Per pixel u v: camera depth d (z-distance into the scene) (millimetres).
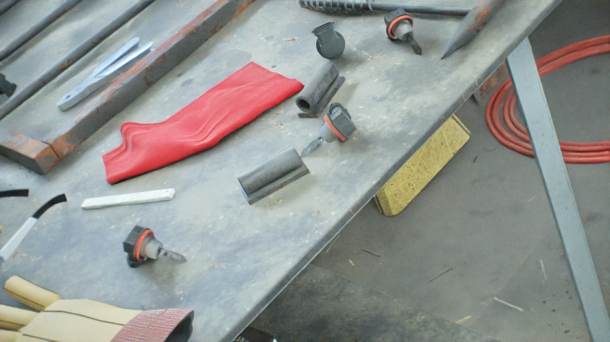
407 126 924
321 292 1777
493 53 969
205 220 923
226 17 1239
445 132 2252
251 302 807
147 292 868
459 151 2292
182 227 927
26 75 1351
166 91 1159
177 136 1036
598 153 2089
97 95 1159
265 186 920
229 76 1127
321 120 986
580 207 1999
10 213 1067
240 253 864
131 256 893
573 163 2111
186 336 796
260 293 812
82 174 1076
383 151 907
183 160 1022
